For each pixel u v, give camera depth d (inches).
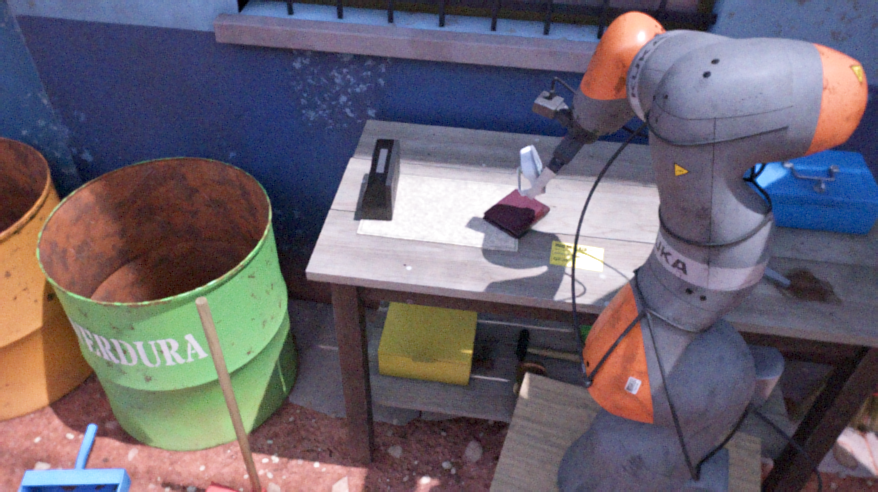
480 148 68.44
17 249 70.34
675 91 29.88
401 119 72.79
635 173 65.74
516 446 53.31
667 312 36.01
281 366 79.72
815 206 58.09
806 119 28.91
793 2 59.34
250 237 82.52
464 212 61.12
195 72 72.83
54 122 80.07
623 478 44.54
